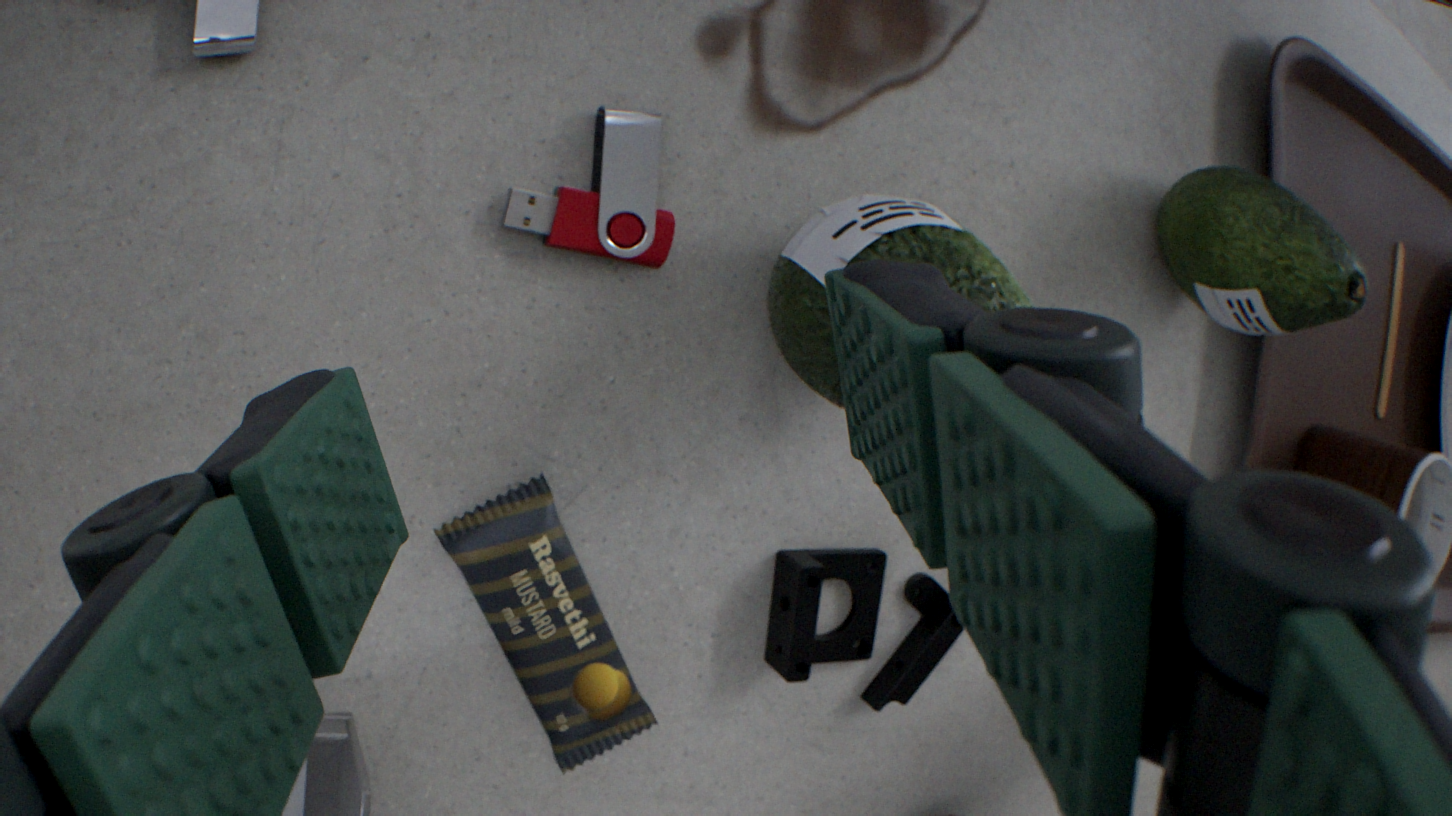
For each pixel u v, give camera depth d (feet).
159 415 0.841
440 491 0.970
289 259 0.802
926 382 0.268
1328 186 0.996
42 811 0.201
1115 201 0.971
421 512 0.975
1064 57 0.847
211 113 0.698
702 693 1.183
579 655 1.076
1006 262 0.989
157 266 0.764
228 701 0.260
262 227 0.777
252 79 0.691
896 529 1.142
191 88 0.677
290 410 0.332
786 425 1.035
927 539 0.302
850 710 1.260
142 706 0.216
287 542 0.307
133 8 0.606
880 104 0.852
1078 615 0.180
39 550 0.867
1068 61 0.850
